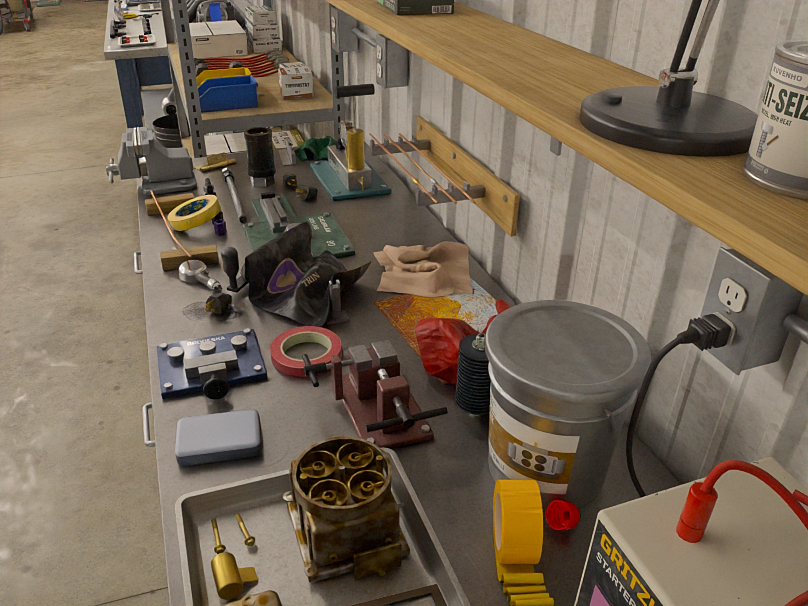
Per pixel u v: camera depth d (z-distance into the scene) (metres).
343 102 2.157
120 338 2.746
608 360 0.781
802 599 0.504
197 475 0.896
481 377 0.932
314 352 1.130
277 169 1.819
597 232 1.015
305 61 2.695
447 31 1.031
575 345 0.805
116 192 3.997
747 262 0.663
